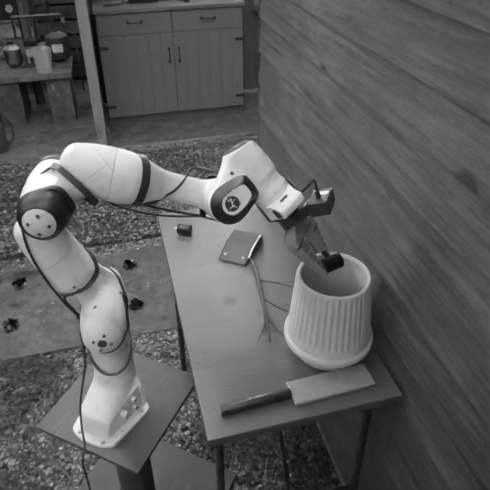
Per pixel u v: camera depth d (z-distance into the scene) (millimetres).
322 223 1741
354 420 1708
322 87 1587
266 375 1359
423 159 1113
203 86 4572
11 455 2007
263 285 1654
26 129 4536
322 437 2064
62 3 5358
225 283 1663
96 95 4006
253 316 1539
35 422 2127
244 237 1813
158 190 1186
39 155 4118
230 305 1579
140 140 4340
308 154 1787
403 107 1155
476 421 1056
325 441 2049
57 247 1177
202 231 1904
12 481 1921
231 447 2030
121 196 1097
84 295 1320
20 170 3911
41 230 1062
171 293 2766
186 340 1462
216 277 1688
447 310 1104
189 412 2162
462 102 953
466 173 971
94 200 1096
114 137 4391
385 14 1179
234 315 1543
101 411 1403
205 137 4394
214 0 4334
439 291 1112
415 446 1323
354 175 1449
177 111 4687
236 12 4324
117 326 1248
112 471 1937
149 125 4595
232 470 1952
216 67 4516
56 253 1178
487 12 862
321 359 1321
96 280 1306
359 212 1457
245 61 5104
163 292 2773
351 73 1379
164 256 3032
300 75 1752
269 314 1546
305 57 1696
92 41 3965
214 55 4459
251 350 1430
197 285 1656
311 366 1383
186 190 1235
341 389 1306
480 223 958
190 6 4193
